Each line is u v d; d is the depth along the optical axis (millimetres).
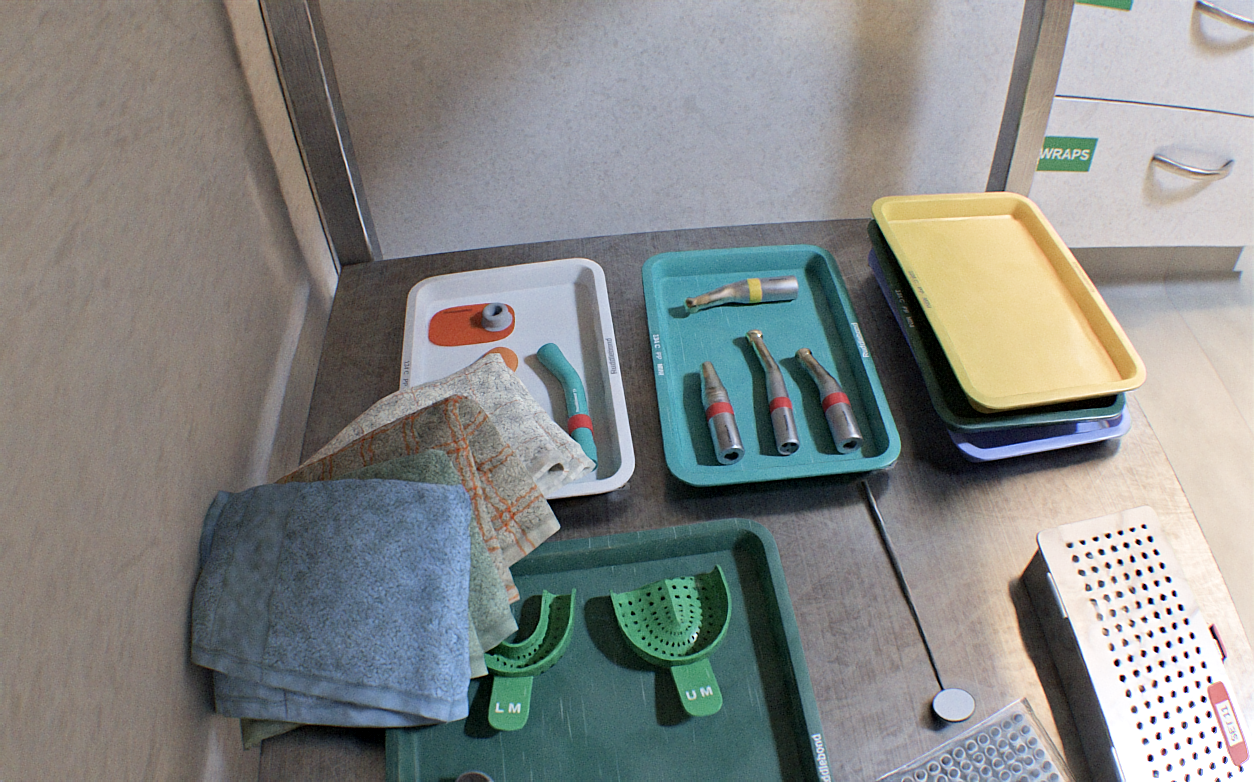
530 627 509
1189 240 943
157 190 479
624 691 478
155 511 455
